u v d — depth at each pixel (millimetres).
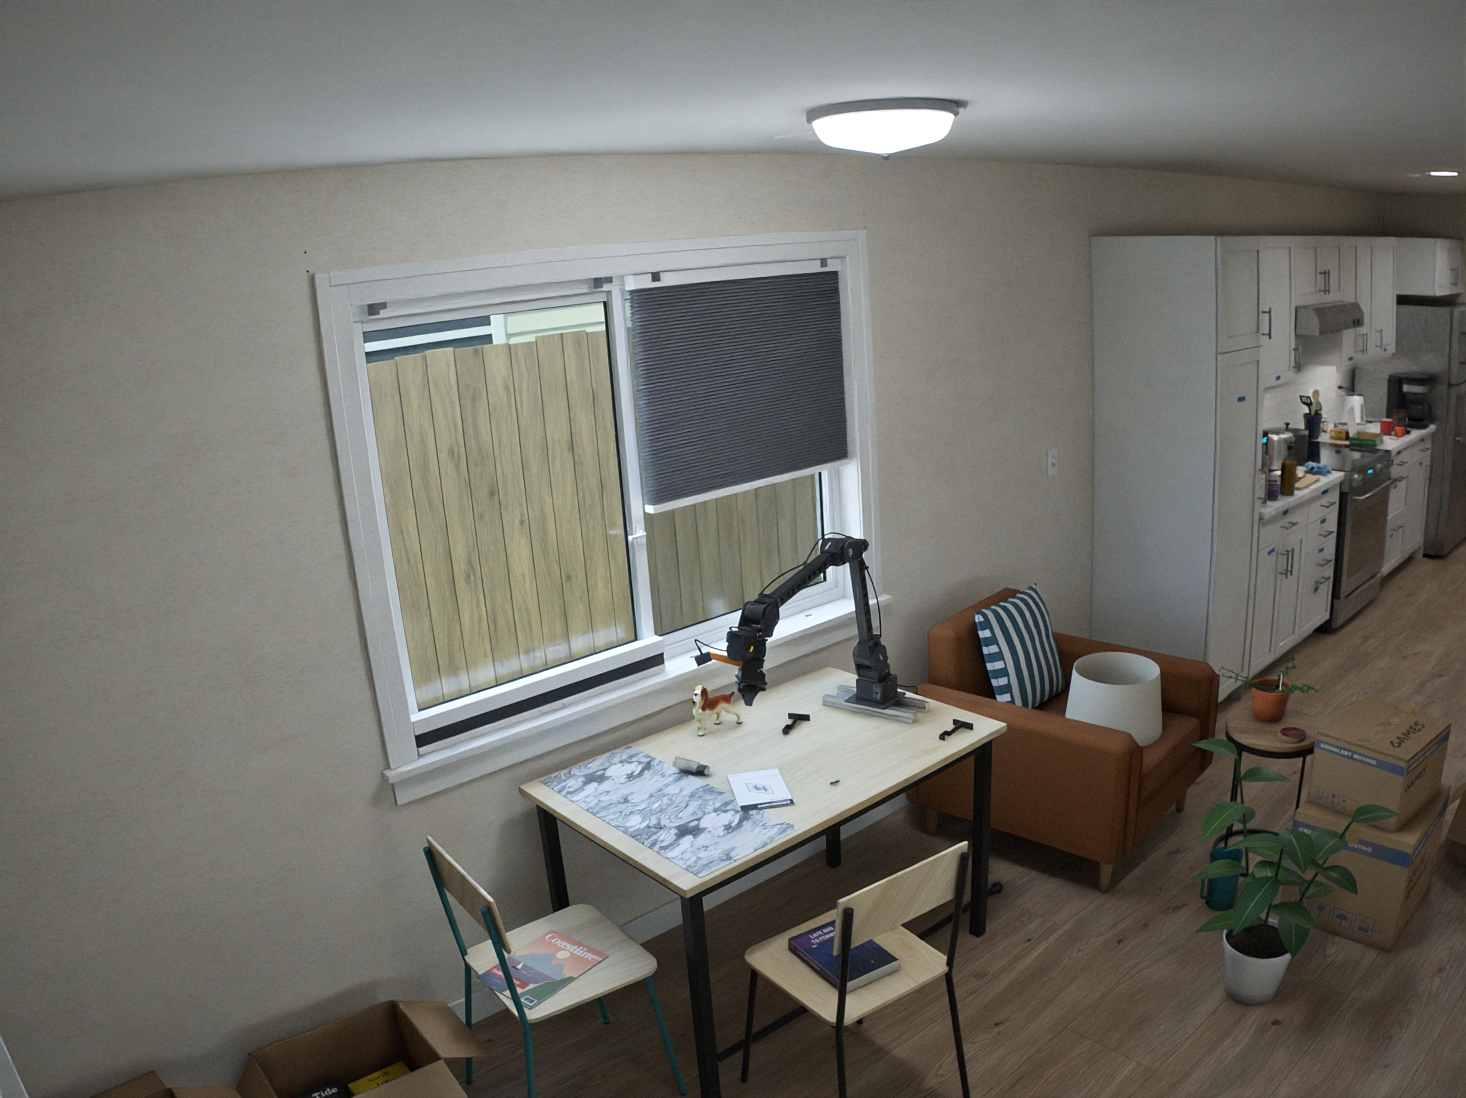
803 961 2660
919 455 3994
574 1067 2941
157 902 2498
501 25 1199
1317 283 5425
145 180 2148
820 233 3491
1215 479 4309
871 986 2537
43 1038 2334
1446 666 4952
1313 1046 2657
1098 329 4569
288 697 2654
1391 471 5876
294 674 2655
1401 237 6237
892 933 2741
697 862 2601
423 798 2944
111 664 2356
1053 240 4326
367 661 2778
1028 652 3883
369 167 2550
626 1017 3152
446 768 2958
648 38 1364
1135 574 4710
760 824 2756
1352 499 5315
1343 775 3074
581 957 2731
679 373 3294
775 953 2703
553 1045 3039
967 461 4179
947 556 4195
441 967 3062
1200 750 3854
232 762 2582
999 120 2585
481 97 1725
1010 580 4490
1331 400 6578
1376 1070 2512
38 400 2160
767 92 1955
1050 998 3052
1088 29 1387
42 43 917
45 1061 2341
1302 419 6280
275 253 2446
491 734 3042
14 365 2113
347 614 2723
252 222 2396
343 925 2841
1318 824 3100
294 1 959
